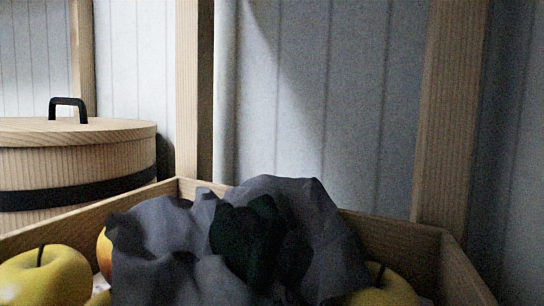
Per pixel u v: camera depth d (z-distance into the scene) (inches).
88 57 25.72
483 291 7.19
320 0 17.12
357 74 16.58
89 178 14.58
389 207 16.45
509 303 9.81
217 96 20.91
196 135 16.75
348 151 17.18
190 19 16.20
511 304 9.68
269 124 19.29
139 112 24.52
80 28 24.84
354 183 17.19
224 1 19.97
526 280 8.92
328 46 17.15
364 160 16.82
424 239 11.12
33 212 13.20
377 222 11.82
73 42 25.02
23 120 17.61
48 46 29.37
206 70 17.20
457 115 11.11
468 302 7.74
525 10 10.11
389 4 15.55
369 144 16.62
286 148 18.91
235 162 20.73
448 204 11.50
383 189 16.51
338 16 16.75
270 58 18.84
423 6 14.87
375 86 16.21
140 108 24.43
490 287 11.27
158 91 23.37
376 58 16.06
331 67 17.18
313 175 18.26
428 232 11.04
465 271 8.15
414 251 11.31
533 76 9.32
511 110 10.60
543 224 8.29
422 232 11.13
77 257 8.36
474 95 10.82
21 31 31.28
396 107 15.84
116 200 12.37
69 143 13.67
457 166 11.25
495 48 12.35
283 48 18.39
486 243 11.89
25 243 9.10
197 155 16.91
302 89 18.08
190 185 16.01
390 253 11.71
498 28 12.19
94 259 11.53
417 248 11.25
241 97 20.05
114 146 15.61
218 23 20.34
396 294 7.14
